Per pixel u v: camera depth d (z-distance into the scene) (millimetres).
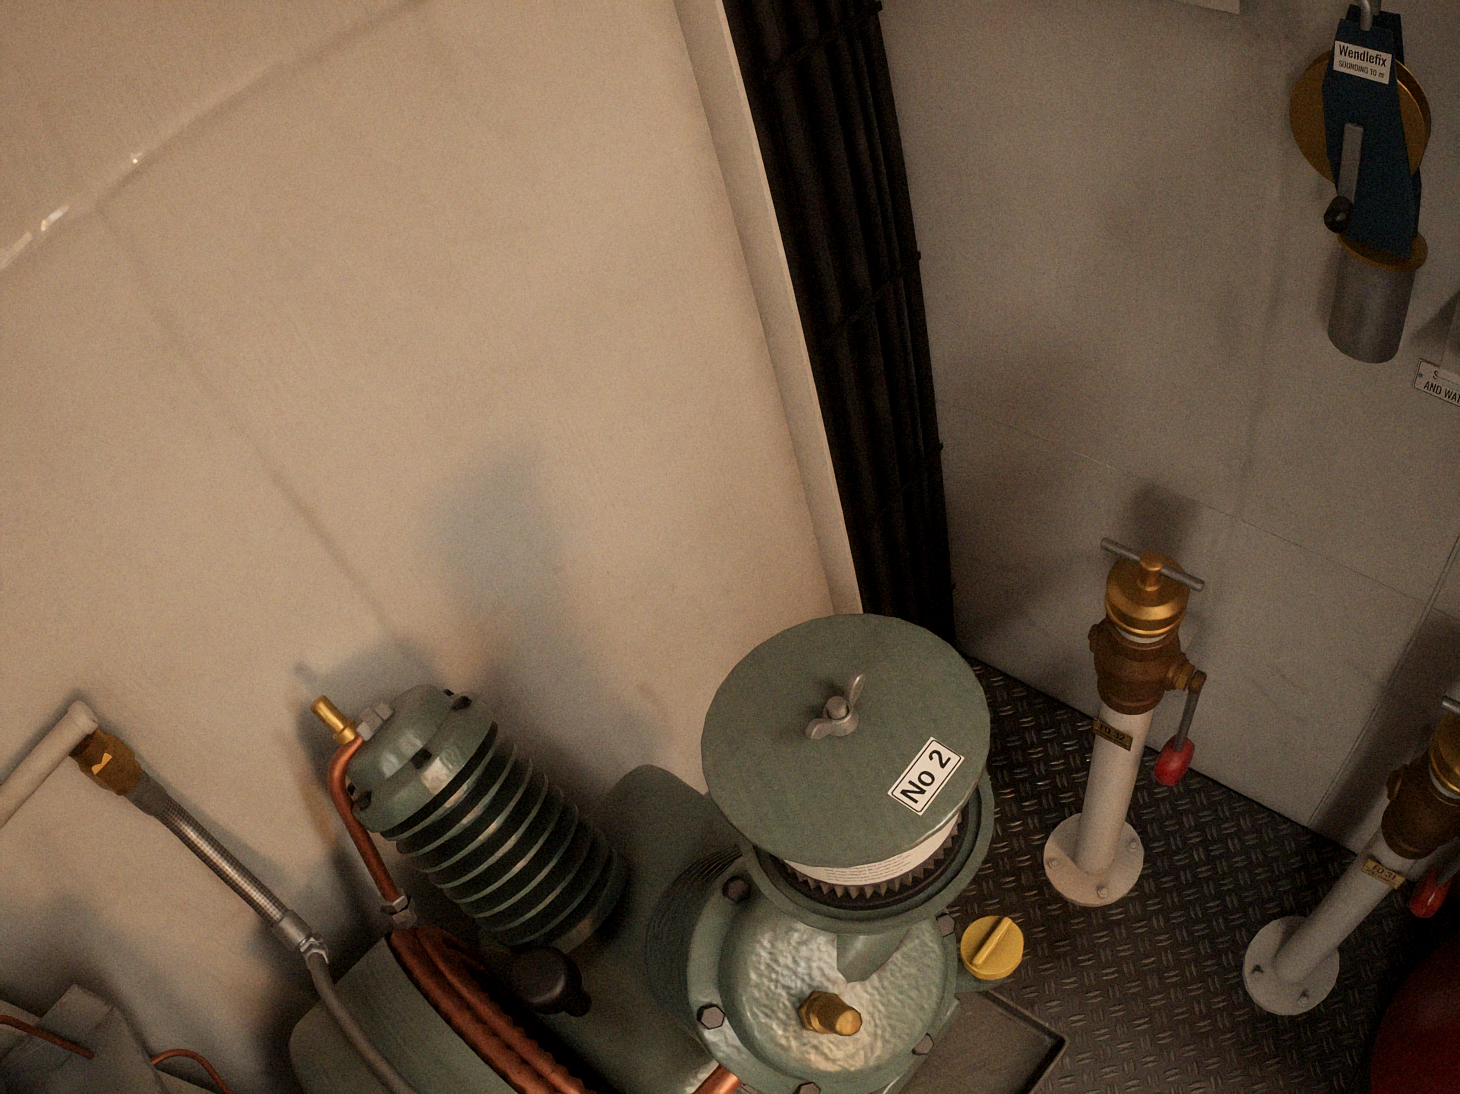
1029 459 1190
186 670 679
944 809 370
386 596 804
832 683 415
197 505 641
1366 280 603
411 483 780
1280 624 1056
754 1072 497
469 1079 576
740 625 1229
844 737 395
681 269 912
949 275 1067
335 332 675
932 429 1265
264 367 643
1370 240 590
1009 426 1176
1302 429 859
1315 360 796
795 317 986
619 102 778
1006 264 997
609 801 814
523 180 742
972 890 1364
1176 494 1049
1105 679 940
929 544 1482
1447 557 808
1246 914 1216
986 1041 980
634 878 758
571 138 759
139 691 652
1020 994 1242
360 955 939
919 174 989
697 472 1049
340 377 693
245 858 782
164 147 522
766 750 403
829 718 392
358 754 671
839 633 436
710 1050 501
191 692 689
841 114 934
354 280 670
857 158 952
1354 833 1191
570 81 733
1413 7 516
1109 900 1283
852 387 1085
